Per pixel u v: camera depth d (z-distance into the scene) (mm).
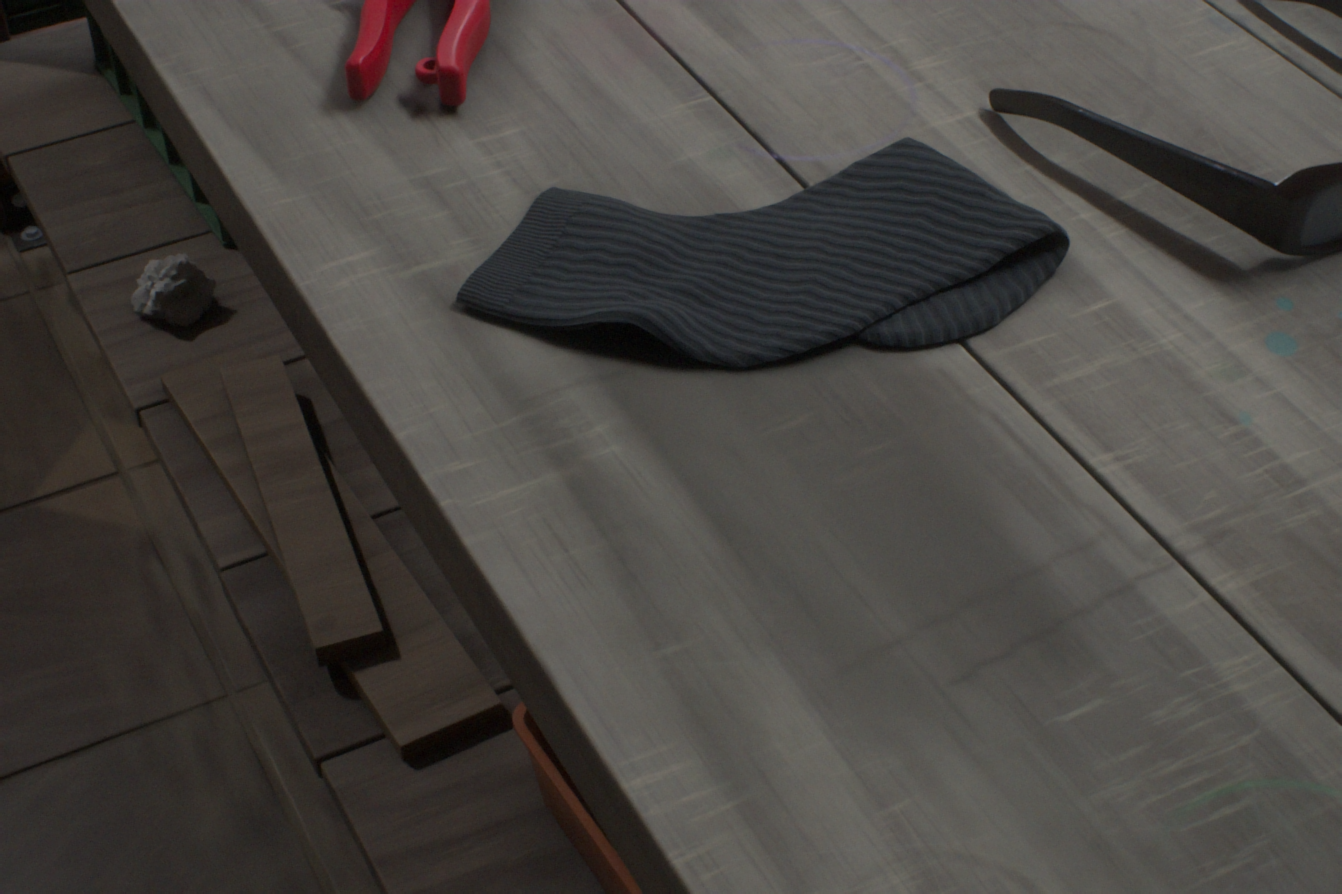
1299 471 696
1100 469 699
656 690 632
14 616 1732
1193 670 633
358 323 766
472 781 1334
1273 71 875
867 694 629
